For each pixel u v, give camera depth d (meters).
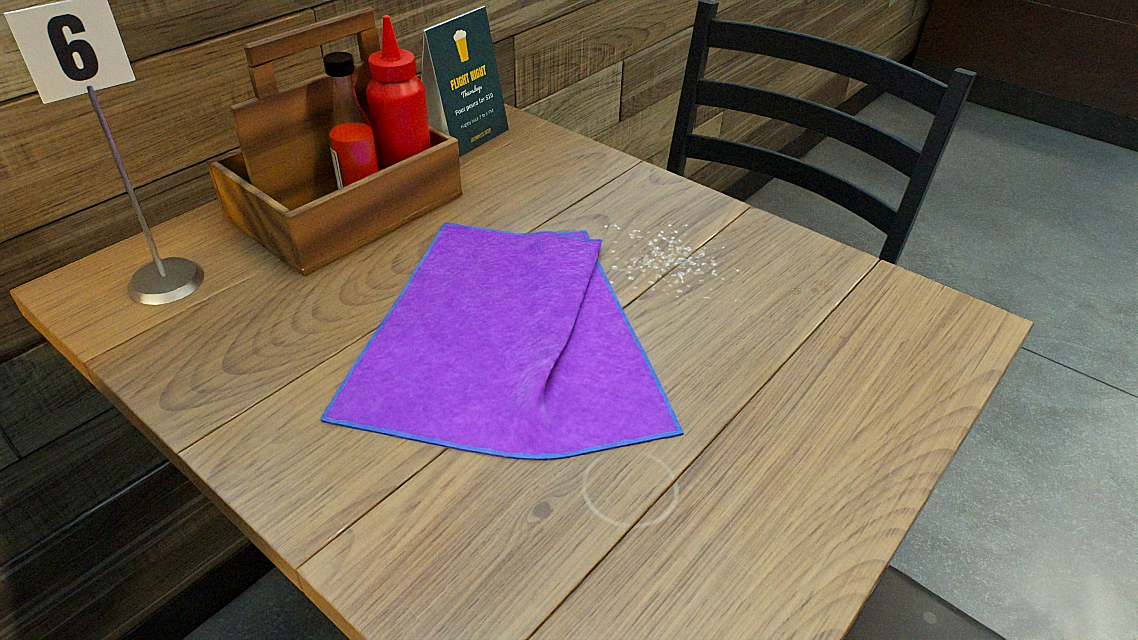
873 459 0.613
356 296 0.752
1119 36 2.453
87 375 0.694
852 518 0.571
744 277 0.787
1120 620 1.324
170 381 0.663
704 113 1.863
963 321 0.741
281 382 0.664
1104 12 2.447
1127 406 1.702
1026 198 2.342
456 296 0.752
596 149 0.979
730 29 1.131
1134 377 1.770
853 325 0.734
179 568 1.196
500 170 0.936
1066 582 1.377
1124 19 2.423
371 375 0.669
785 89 2.173
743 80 1.946
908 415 0.649
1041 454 1.595
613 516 0.569
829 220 2.232
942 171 2.454
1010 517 1.478
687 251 0.818
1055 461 1.582
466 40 0.920
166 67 0.849
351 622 0.504
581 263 0.782
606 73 1.485
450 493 0.581
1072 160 2.523
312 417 0.635
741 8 1.773
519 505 0.574
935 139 0.998
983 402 0.662
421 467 0.600
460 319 0.726
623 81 1.537
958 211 2.280
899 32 2.713
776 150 2.319
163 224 0.837
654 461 0.608
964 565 1.398
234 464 0.598
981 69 2.755
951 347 0.713
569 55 1.377
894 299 0.765
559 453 0.609
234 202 0.804
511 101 1.311
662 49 1.594
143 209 0.901
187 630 1.266
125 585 1.128
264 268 0.784
